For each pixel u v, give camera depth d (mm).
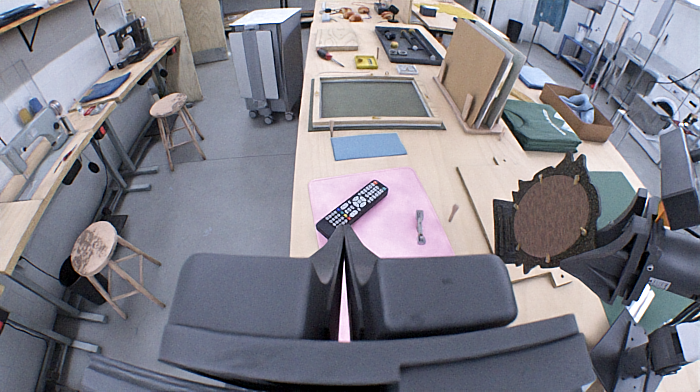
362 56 1219
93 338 1120
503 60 722
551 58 4276
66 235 1354
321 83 1040
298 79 2399
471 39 840
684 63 2090
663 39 2308
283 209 1803
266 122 2361
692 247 139
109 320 1212
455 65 962
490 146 853
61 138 1056
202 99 2657
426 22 1872
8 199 808
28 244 1013
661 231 151
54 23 1050
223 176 1973
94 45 1492
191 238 1630
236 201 1831
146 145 2140
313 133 855
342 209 648
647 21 2475
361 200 666
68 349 1036
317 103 918
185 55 2245
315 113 880
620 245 183
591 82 3829
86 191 1593
